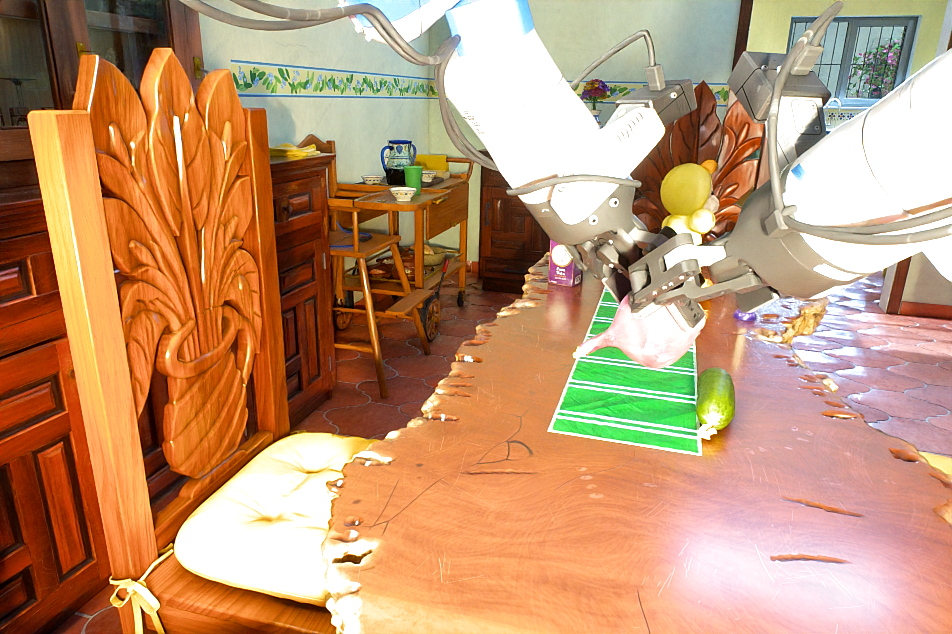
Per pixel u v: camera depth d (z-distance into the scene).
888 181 0.292
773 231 0.347
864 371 3.081
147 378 0.997
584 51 4.016
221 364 1.172
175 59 0.981
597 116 3.975
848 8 7.783
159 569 1.044
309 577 0.949
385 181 3.407
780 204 0.342
